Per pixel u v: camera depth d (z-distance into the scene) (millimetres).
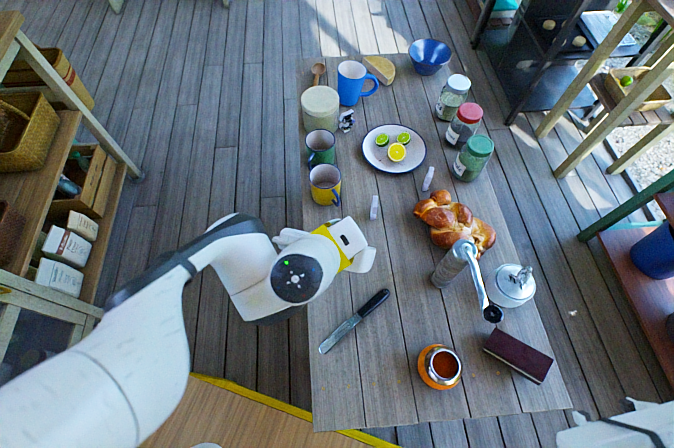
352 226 563
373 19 2641
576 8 1494
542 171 1951
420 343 741
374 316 768
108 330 305
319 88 972
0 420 221
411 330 754
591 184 1908
